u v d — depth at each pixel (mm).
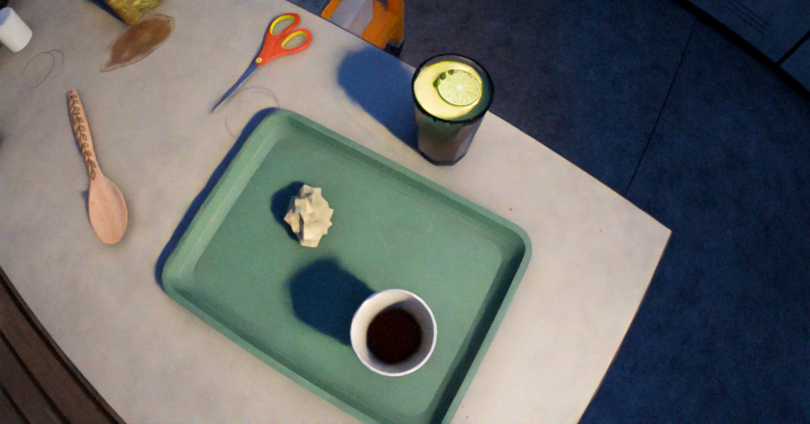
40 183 544
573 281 503
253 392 461
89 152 544
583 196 537
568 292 498
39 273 500
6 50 634
